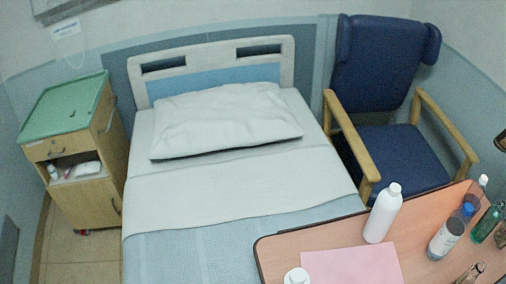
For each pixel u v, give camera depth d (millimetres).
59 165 1436
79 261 1530
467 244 707
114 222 1599
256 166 1210
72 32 1296
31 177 1630
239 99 1376
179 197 1096
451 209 808
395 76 1590
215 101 1357
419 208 822
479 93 1262
